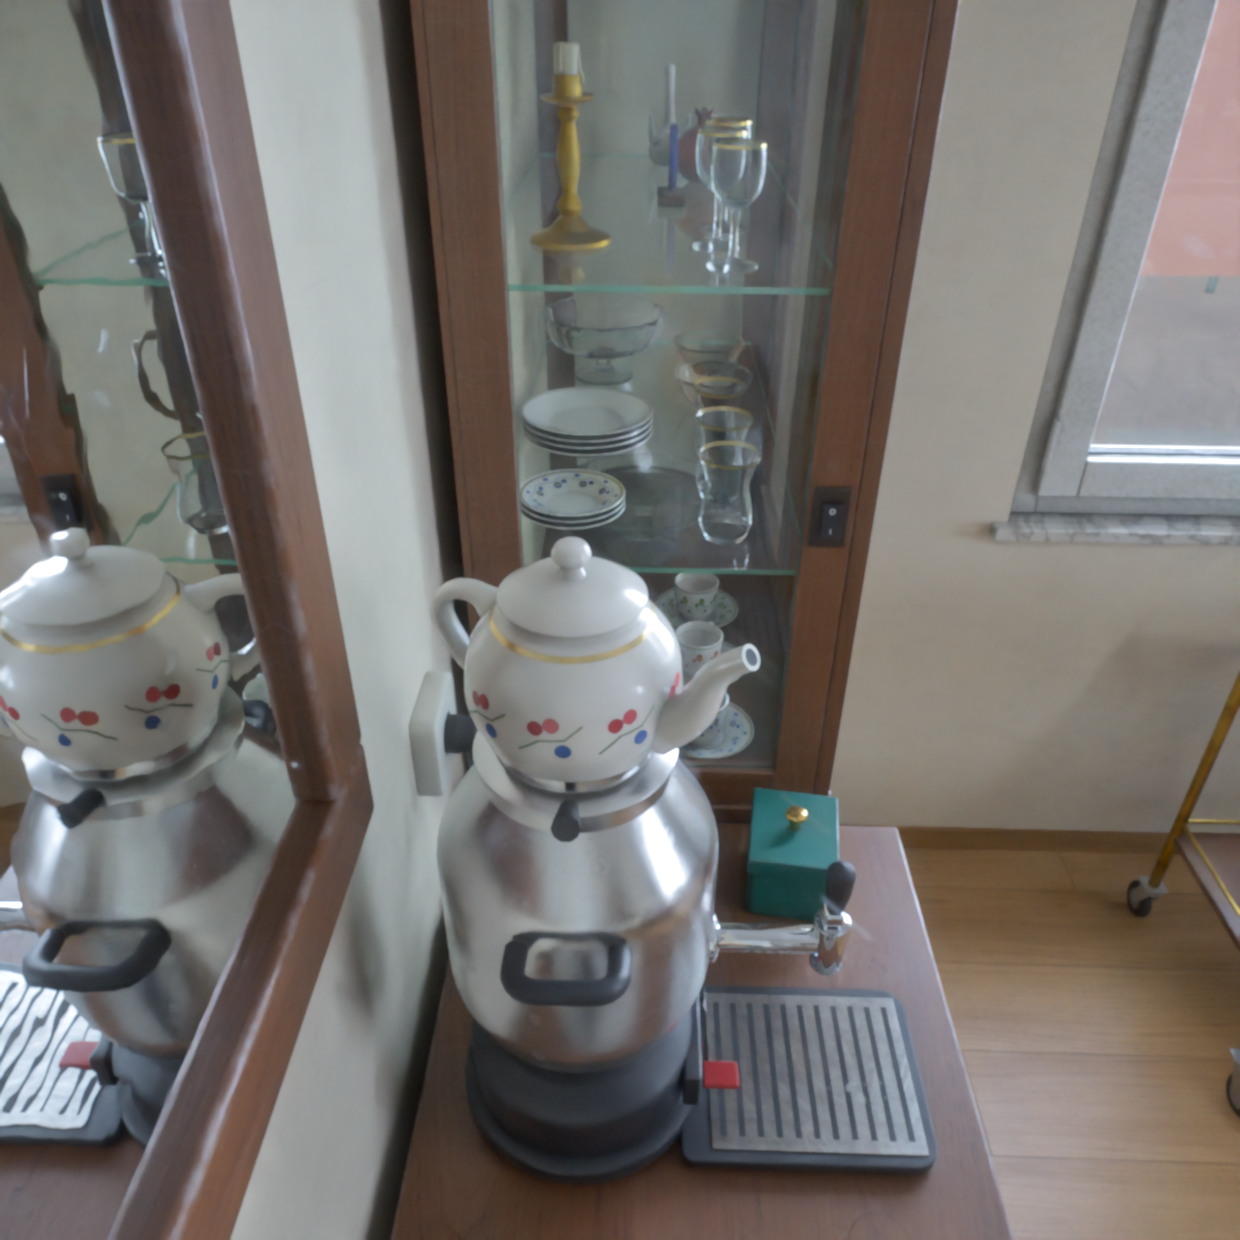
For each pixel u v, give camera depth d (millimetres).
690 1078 750
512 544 933
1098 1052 1794
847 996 880
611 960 590
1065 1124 1681
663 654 568
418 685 877
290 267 542
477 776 641
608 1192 752
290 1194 572
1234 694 1717
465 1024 872
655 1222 734
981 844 2200
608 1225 732
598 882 596
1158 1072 1762
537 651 544
